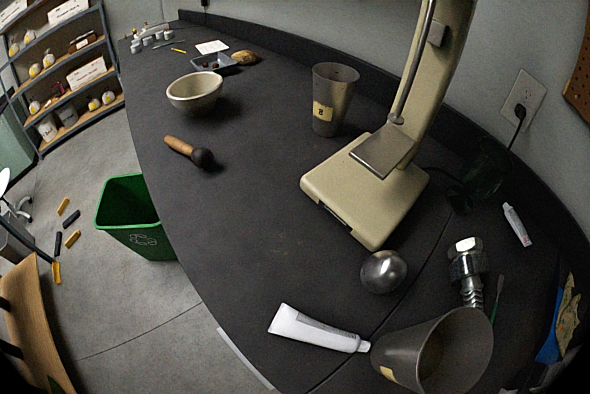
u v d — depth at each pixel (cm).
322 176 35.5
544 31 16.3
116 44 192.4
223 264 28.1
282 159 43.3
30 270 51.2
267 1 76.4
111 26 173.8
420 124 29.2
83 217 112.2
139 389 42.9
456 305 21.9
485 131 38.2
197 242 30.1
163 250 91.8
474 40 32.2
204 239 30.6
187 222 32.3
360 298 25.0
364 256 29.6
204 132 48.2
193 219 32.8
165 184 37.3
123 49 107.7
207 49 89.1
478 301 17.8
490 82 33.4
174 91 50.7
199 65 75.2
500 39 26.8
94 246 99.3
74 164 147.1
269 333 21.5
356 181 34.9
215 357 69.9
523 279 20.8
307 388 15.8
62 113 153.8
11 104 85.3
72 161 149.5
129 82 69.1
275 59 80.3
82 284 77.8
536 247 24.8
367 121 53.7
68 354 35.6
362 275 24.8
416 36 23.4
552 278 17.1
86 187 131.5
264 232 32.3
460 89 40.6
